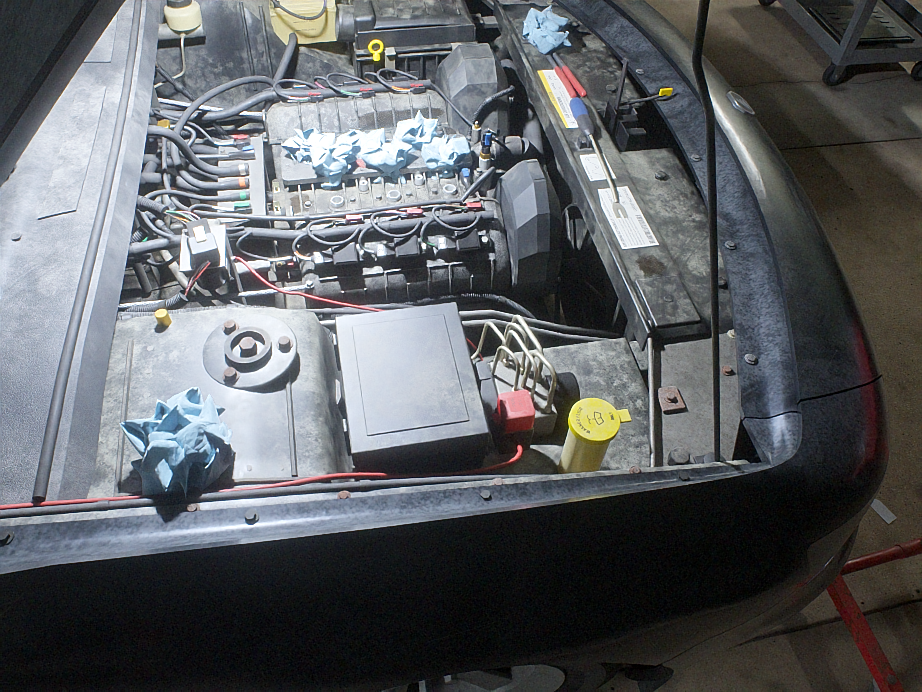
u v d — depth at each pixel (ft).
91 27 1.189
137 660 2.363
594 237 4.184
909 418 6.474
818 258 3.905
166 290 4.927
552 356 4.326
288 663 2.526
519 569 2.684
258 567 2.398
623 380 4.237
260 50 5.312
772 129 9.132
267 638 2.469
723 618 3.079
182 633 2.375
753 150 4.400
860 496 3.178
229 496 2.593
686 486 2.866
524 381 3.811
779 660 5.136
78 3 1.022
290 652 2.513
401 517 2.618
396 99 4.899
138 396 2.907
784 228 3.977
